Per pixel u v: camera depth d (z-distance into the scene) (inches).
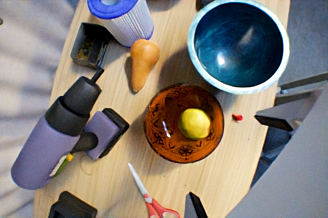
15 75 12.30
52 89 16.53
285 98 21.41
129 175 14.98
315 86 42.95
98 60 14.85
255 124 13.34
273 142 44.85
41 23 13.20
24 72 13.36
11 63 12.07
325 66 42.43
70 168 16.00
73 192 15.92
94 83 7.35
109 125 12.44
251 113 13.42
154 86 14.78
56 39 15.69
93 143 11.67
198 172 14.01
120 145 15.16
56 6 14.17
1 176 13.12
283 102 22.25
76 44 14.42
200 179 13.97
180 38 14.51
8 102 12.40
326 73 24.34
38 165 6.78
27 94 14.47
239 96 13.61
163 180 14.47
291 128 3.06
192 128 10.58
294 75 44.14
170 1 14.72
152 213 14.14
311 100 2.55
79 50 15.17
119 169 15.14
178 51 14.51
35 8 12.61
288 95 20.52
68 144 7.19
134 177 14.59
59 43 16.40
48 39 14.94
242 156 13.45
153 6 14.97
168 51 14.65
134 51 12.64
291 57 44.34
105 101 15.49
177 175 14.29
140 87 14.12
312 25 43.19
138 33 12.97
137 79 13.65
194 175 14.06
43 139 6.54
